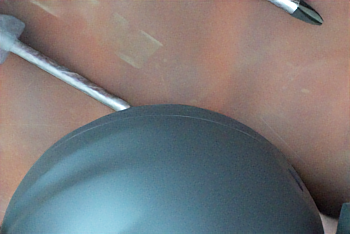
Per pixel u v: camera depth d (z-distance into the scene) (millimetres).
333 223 258
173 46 251
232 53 246
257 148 117
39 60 260
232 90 262
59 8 250
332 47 232
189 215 101
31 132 319
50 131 315
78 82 266
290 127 271
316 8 221
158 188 102
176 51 253
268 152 119
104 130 114
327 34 228
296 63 242
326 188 297
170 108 121
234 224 103
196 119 117
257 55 244
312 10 218
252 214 105
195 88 266
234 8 229
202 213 101
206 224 101
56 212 104
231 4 228
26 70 283
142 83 272
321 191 300
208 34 242
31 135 321
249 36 238
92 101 289
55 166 111
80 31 257
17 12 257
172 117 116
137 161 105
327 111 258
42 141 323
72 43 263
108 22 249
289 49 238
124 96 281
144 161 105
